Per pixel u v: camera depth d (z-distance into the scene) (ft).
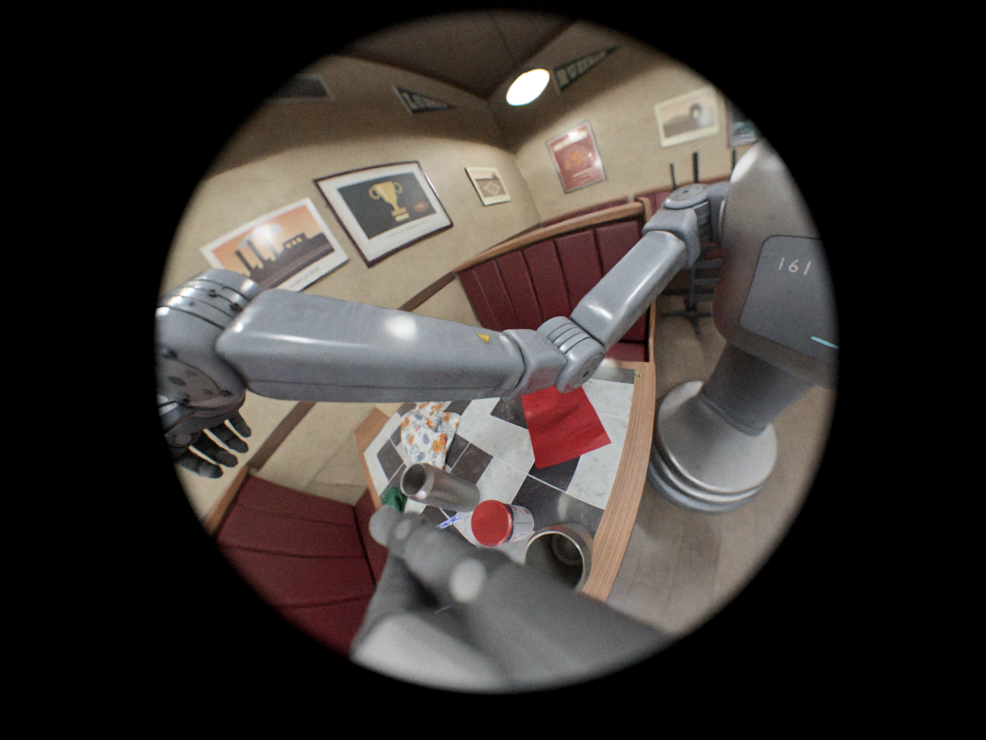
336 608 0.610
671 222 0.720
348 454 2.300
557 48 1.780
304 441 1.796
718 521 1.053
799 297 0.289
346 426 2.320
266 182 1.045
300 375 0.265
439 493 0.733
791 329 0.356
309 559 0.868
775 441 0.823
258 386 0.221
